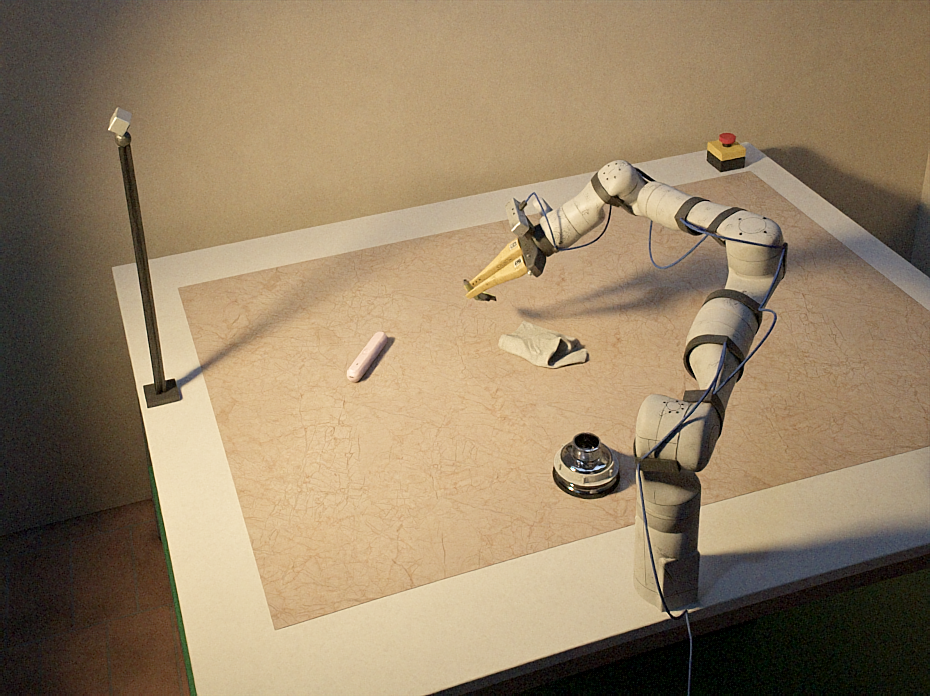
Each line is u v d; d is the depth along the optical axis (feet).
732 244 6.798
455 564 6.504
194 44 9.028
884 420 7.435
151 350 7.622
